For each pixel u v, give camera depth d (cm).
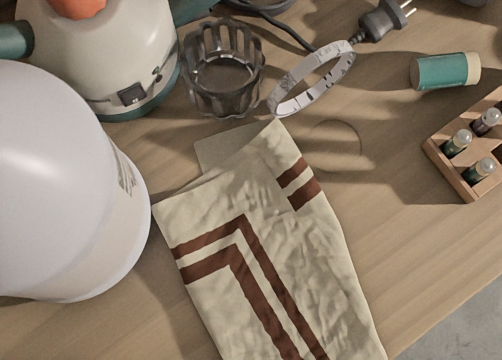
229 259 54.8
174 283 55.0
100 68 48.1
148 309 54.5
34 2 47.6
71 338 54.0
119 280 52.5
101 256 43.4
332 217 55.1
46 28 47.1
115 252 46.1
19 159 32.0
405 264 55.3
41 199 33.4
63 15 46.2
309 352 53.2
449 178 56.2
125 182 44.6
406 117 58.3
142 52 48.9
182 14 56.0
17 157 31.9
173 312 54.4
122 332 54.1
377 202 56.6
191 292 53.8
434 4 60.9
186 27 60.4
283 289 54.1
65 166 34.5
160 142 57.8
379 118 58.3
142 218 51.2
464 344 139.0
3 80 33.8
